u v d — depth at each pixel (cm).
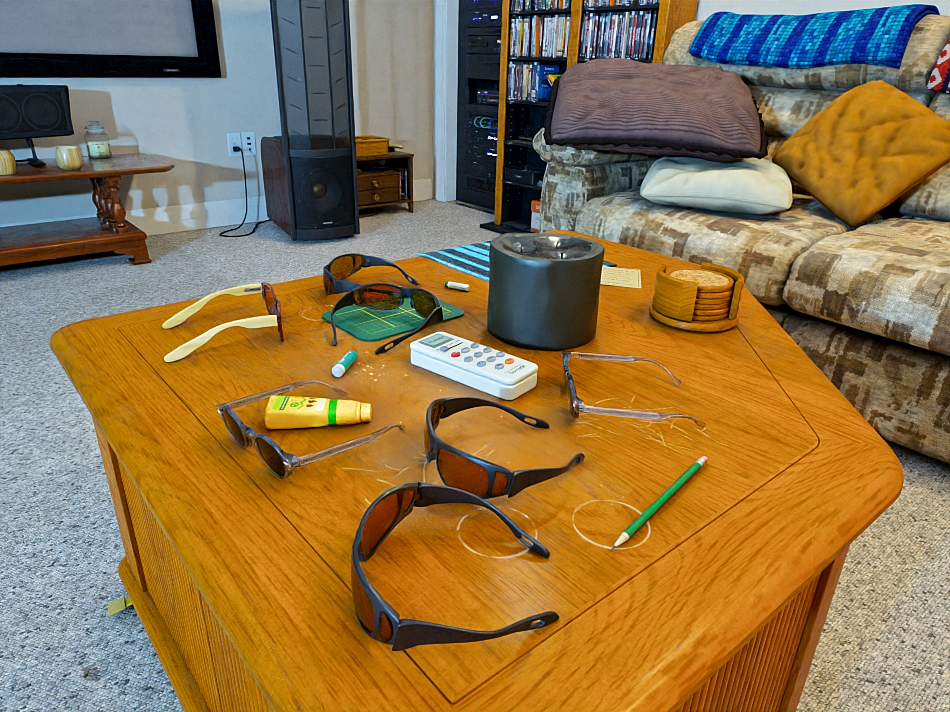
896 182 171.0
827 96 200.7
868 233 168.9
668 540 52.9
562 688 40.2
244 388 75.1
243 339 87.9
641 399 75.0
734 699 62.3
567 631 44.2
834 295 150.9
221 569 49.0
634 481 60.3
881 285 143.5
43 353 193.9
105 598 108.0
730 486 60.0
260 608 45.5
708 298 93.2
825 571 66.9
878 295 143.7
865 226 175.4
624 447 65.6
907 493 140.4
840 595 112.7
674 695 41.0
